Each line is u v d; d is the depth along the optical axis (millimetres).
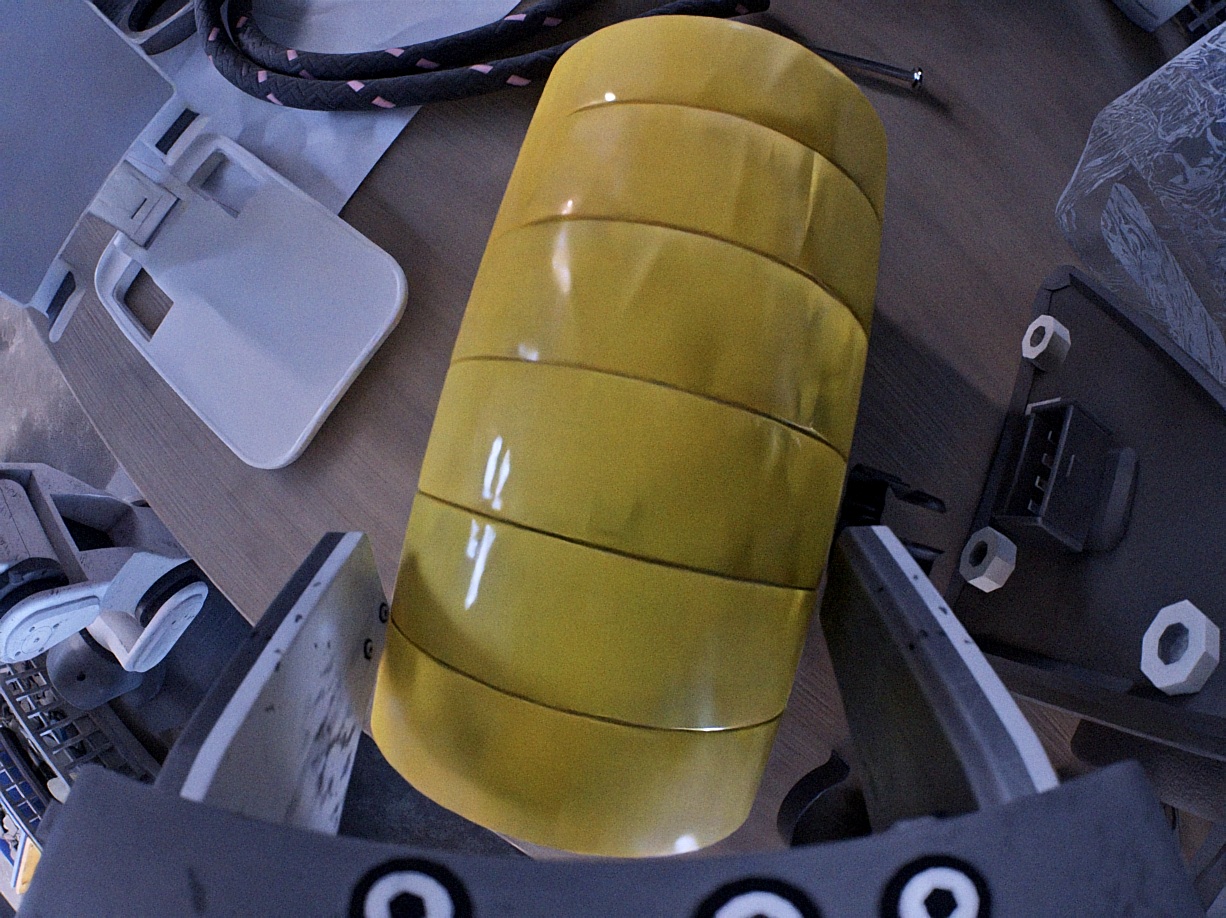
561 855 152
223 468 150
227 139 148
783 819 151
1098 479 105
